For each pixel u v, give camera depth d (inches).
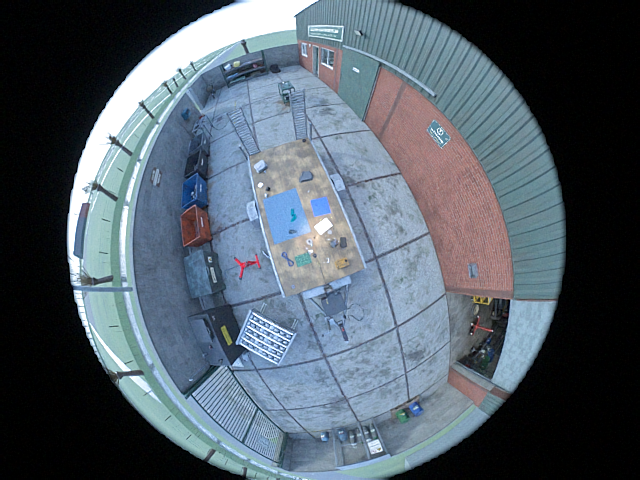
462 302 119.36
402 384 101.47
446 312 118.22
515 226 34.50
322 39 90.83
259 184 119.48
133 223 56.07
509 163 26.27
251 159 125.69
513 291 35.00
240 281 125.04
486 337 102.28
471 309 115.60
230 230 133.64
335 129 158.33
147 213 74.37
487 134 32.96
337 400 99.91
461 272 97.68
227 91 195.39
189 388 43.39
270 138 155.08
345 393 102.30
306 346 114.79
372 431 68.07
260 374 106.47
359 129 159.49
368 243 132.44
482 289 70.65
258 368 108.05
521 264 29.65
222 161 149.64
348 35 57.20
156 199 87.38
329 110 167.07
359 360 111.46
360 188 142.39
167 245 96.98
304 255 109.66
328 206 116.60
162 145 88.19
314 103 170.93
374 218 136.82
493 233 56.59
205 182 134.86
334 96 176.67
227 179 144.35
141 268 58.87
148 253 70.35
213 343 78.34
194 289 97.77
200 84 142.89
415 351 110.87
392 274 127.33
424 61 33.19
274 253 109.82
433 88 49.03
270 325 92.69
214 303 120.06
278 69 198.16
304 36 107.88
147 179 72.62
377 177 145.35
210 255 114.51
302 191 119.00
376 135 157.05
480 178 56.41
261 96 179.38
